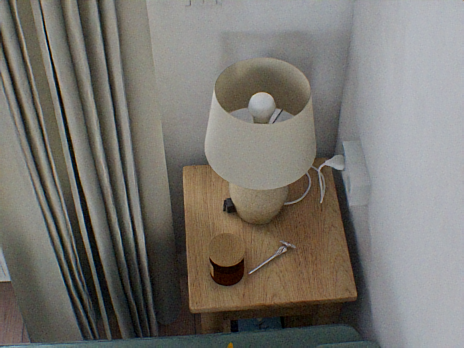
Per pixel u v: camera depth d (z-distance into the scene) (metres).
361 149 1.720
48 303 2.080
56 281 1.953
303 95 1.682
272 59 1.657
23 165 1.596
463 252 1.088
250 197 1.763
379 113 1.546
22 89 1.446
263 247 1.808
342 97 1.914
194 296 1.722
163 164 1.738
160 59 1.785
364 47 1.638
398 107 1.399
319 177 1.771
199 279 1.751
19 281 1.966
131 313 2.160
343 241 1.817
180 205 2.193
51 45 1.358
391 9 1.397
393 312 1.516
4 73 1.400
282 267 1.771
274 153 1.577
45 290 2.030
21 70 1.416
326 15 1.723
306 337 1.629
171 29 1.722
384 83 1.489
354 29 1.723
